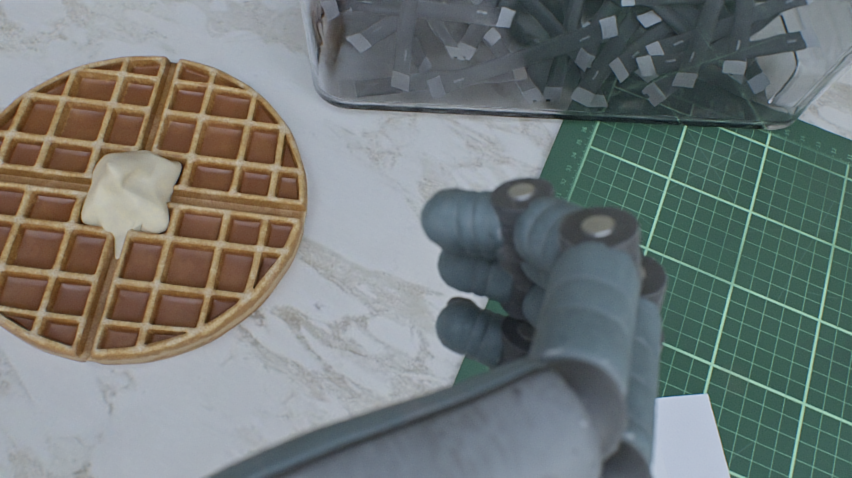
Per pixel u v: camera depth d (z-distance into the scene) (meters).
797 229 0.426
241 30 0.451
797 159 0.447
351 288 0.386
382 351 0.373
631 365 0.126
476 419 0.092
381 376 0.368
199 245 0.371
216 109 0.411
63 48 0.433
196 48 0.442
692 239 0.416
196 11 0.454
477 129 0.437
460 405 0.094
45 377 0.351
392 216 0.407
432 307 0.386
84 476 0.335
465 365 0.371
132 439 0.343
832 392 0.385
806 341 0.396
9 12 0.440
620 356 0.105
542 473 0.090
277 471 0.086
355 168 0.417
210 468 0.341
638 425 0.117
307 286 0.384
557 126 0.444
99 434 0.343
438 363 0.374
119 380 0.354
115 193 0.362
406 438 0.089
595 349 0.104
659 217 0.420
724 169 0.439
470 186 0.420
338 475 0.085
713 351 0.388
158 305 0.359
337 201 0.407
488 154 0.430
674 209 0.423
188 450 0.344
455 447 0.089
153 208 0.368
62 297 0.357
